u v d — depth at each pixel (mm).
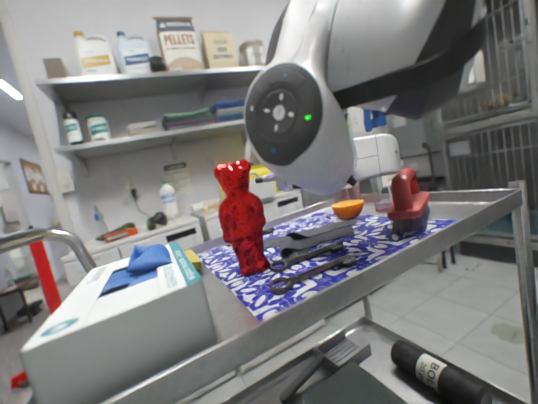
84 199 1635
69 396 183
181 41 1688
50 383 178
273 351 1551
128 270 287
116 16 1695
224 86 1955
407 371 620
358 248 403
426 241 319
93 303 230
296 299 297
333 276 330
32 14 1516
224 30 2001
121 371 196
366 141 371
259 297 324
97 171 1662
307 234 538
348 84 237
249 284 371
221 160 1962
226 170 382
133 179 1713
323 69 227
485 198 469
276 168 224
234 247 397
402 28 199
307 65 200
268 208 1518
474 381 515
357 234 472
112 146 1499
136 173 1757
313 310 249
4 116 4252
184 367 199
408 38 199
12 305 3416
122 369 196
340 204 605
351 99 244
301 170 222
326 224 597
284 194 1564
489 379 1103
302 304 244
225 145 2016
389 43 206
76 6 1604
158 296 208
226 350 213
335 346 782
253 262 401
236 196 385
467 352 1260
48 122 1553
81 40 1490
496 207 387
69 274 1135
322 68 222
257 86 211
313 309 249
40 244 1916
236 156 2055
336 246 413
